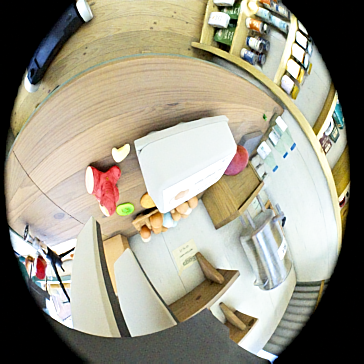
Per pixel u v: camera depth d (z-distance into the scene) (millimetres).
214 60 819
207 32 496
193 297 324
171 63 88
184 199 173
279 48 228
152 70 86
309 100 196
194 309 244
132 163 164
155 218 308
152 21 401
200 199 636
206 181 168
